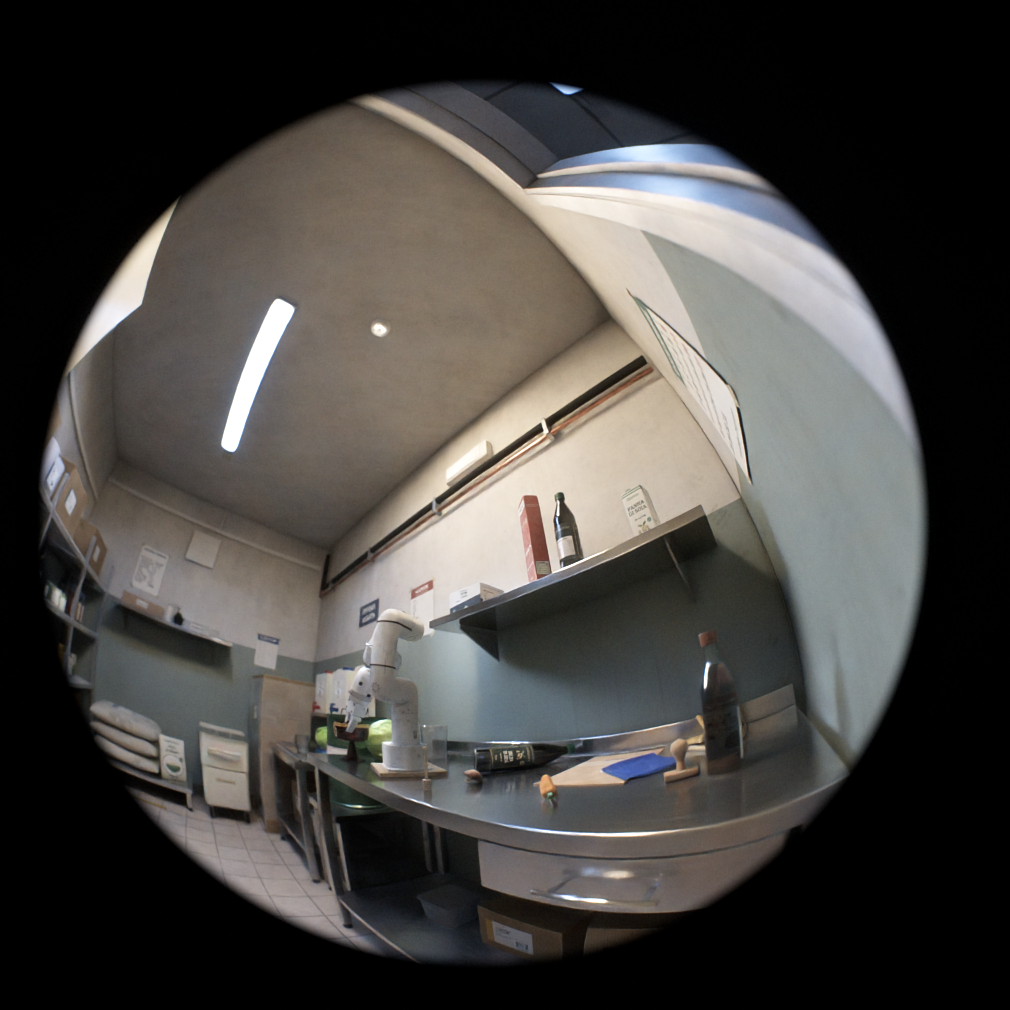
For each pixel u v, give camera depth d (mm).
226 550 2431
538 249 1135
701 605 768
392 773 657
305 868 795
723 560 761
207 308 1044
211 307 1051
